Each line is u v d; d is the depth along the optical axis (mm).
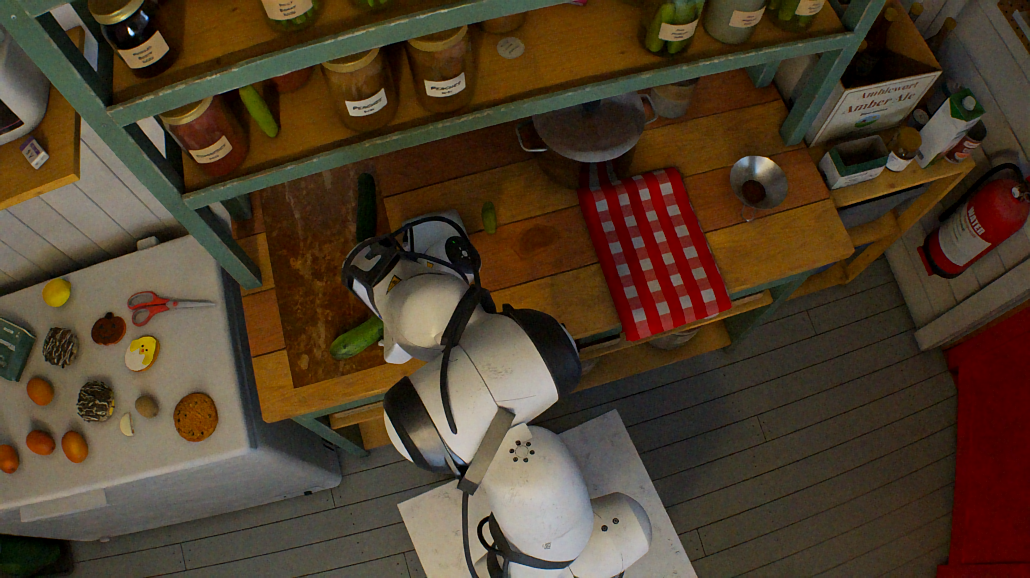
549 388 746
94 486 1333
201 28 880
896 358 2231
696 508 2097
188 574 2058
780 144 1520
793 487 2104
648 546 927
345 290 1430
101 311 1463
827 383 2213
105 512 1632
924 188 1674
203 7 894
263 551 2084
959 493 1960
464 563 1260
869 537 2035
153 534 2102
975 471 1912
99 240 1543
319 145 1098
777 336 2273
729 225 1457
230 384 1401
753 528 2067
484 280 1430
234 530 2107
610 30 1159
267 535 2101
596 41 1151
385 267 930
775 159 1507
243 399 1413
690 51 1141
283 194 1509
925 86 1410
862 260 2147
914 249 2168
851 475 2107
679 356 2160
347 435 1895
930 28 1665
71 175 871
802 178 1490
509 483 721
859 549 2024
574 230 1461
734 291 1430
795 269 1419
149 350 1412
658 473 2139
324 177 1520
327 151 1073
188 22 886
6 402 1394
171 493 1587
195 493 1658
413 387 735
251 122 1118
